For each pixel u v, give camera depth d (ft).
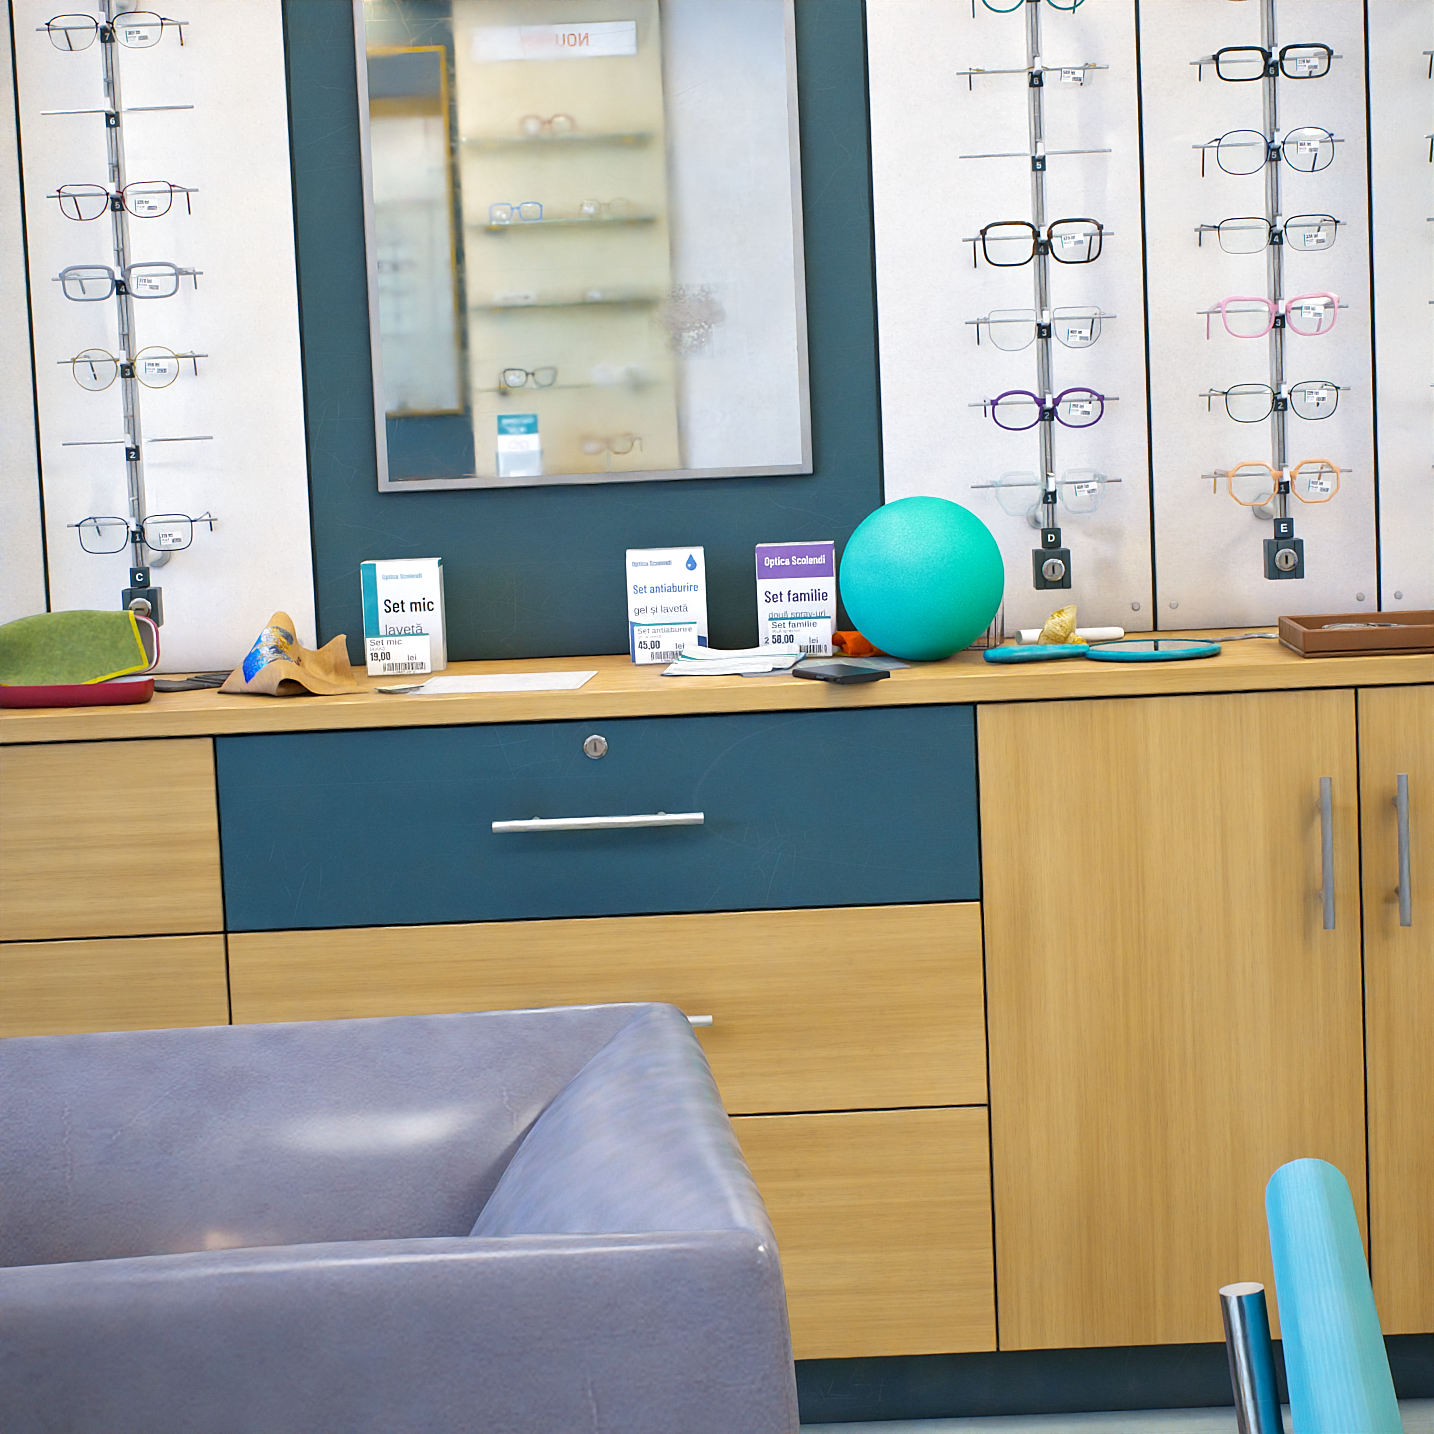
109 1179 7.947
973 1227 12.640
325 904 12.513
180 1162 7.955
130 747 12.453
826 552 13.373
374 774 12.464
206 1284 6.118
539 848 12.493
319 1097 8.049
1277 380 13.203
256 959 12.534
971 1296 12.667
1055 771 12.466
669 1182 6.692
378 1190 7.931
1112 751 12.458
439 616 13.400
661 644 13.258
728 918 12.520
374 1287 6.130
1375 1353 4.005
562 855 12.495
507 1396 6.157
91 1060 8.149
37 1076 8.110
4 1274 6.131
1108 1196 12.628
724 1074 12.580
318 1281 6.127
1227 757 12.461
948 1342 12.685
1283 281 13.159
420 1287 6.136
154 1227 7.899
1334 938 12.530
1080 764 12.463
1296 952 12.535
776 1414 6.204
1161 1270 12.657
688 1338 6.181
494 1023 8.265
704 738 12.452
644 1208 6.624
